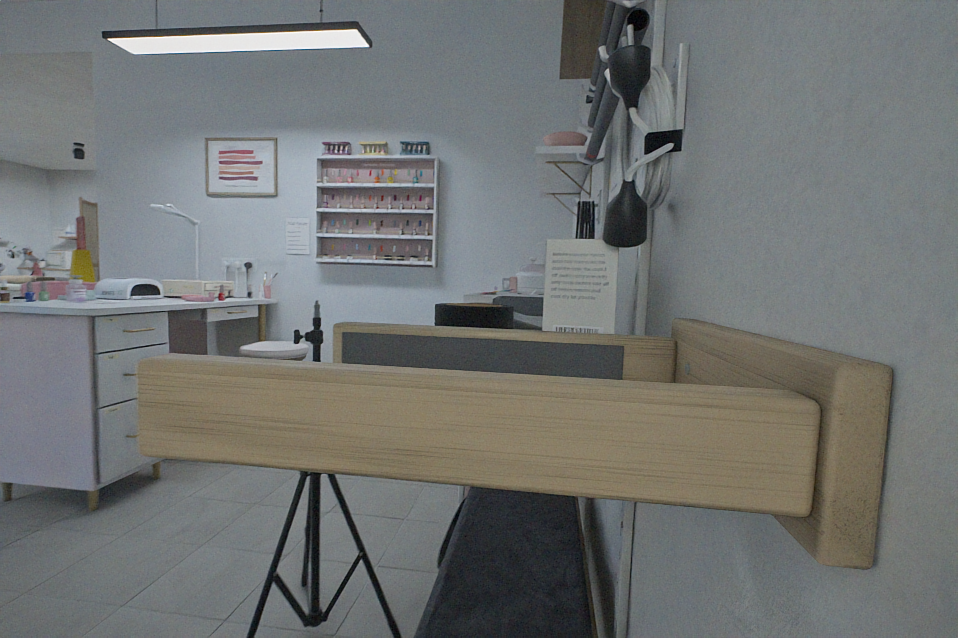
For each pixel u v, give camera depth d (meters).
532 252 2.609
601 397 0.182
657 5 0.543
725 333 0.272
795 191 0.239
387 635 1.205
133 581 1.383
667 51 0.533
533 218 2.594
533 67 2.532
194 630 1.201
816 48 0.226
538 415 0.186
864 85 0.190
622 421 0.181
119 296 2.158
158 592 1.338
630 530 0.594
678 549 0.407
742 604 0.278
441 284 2.693
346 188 2.712
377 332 0.396
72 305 1.765
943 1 0.153
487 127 2.589
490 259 2.643
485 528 0.813
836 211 0.204
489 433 0.189
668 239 0.489
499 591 0.655
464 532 0.792
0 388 1.759
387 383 0.193
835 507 0.169
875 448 0.166
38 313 1.712
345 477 2.147
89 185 7.809
